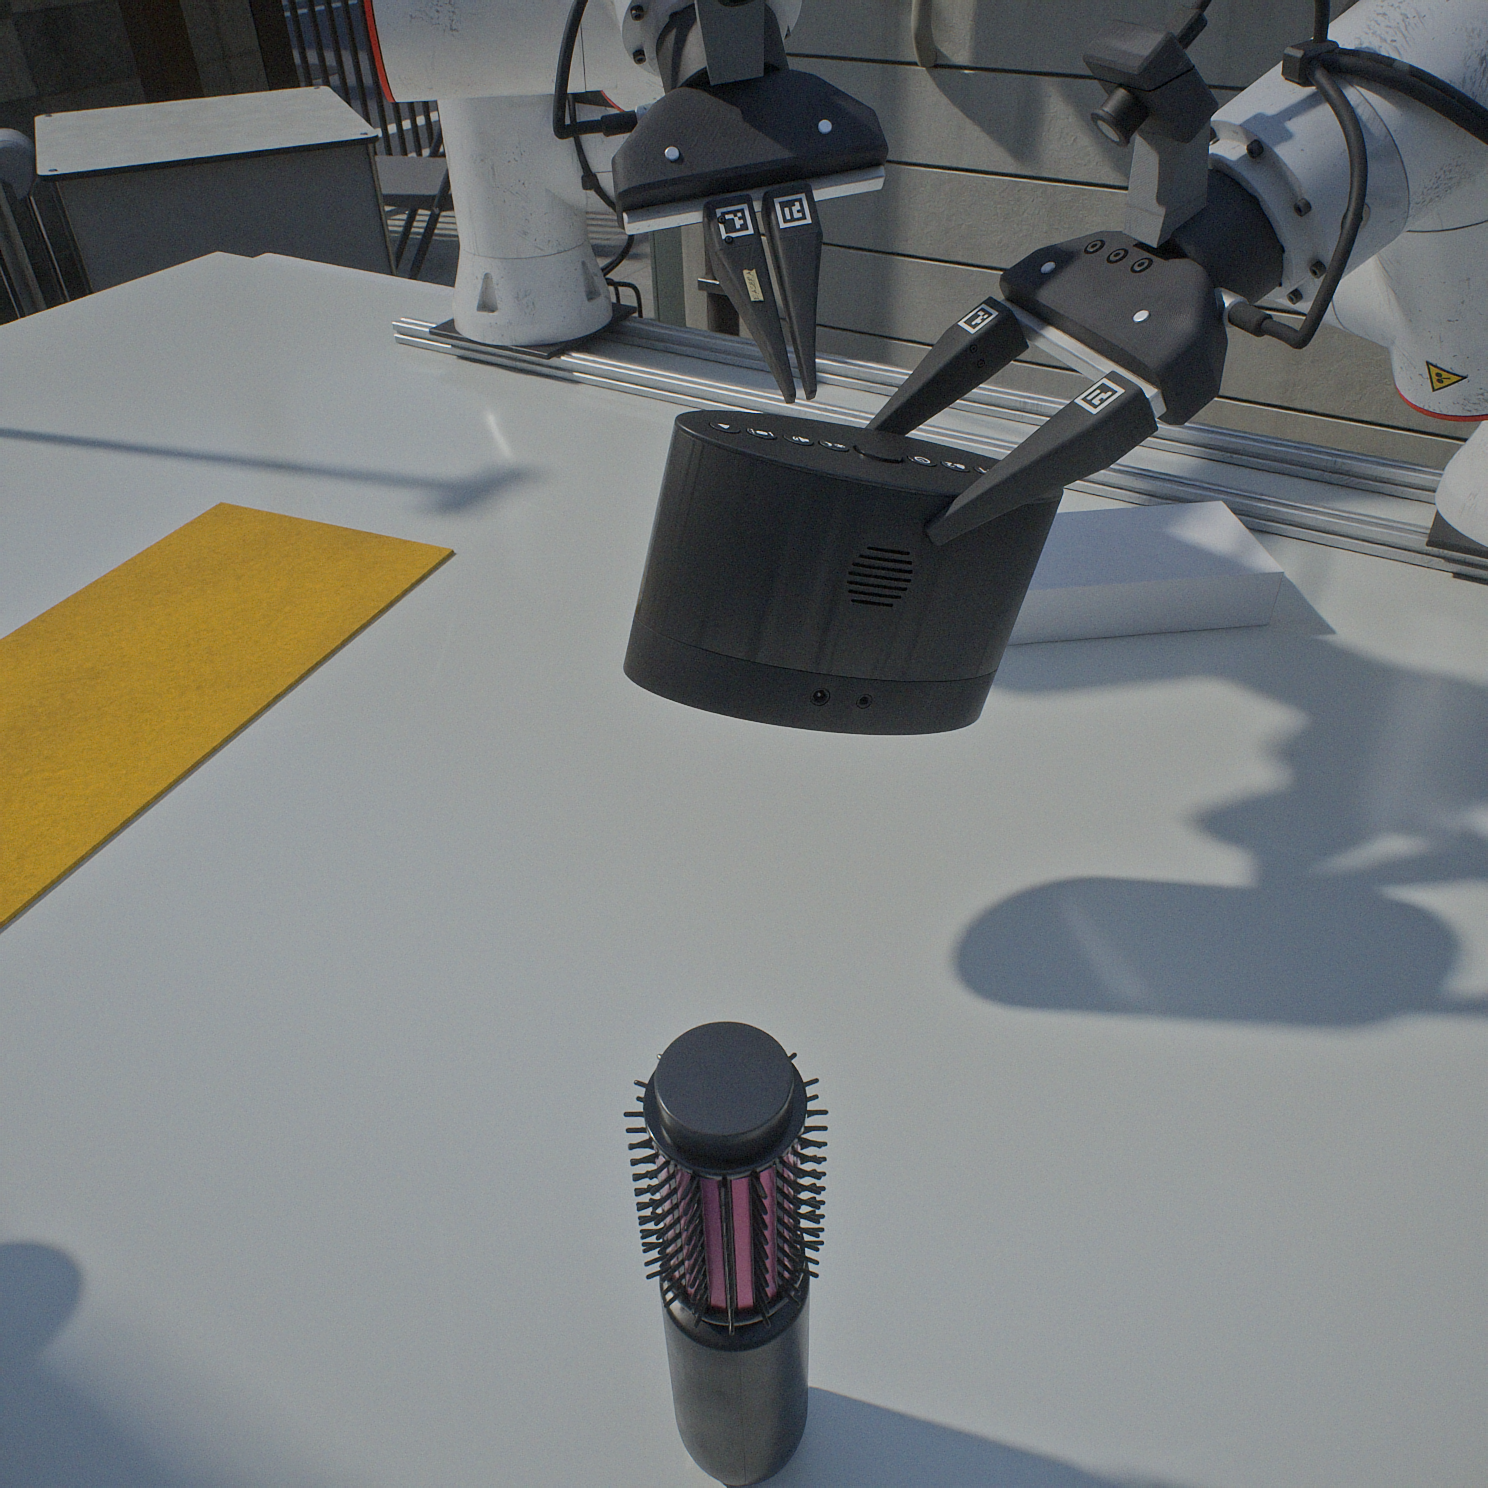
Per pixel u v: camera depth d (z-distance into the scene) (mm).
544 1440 402
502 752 690
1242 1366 416
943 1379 415
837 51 2062
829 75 2091
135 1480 396
